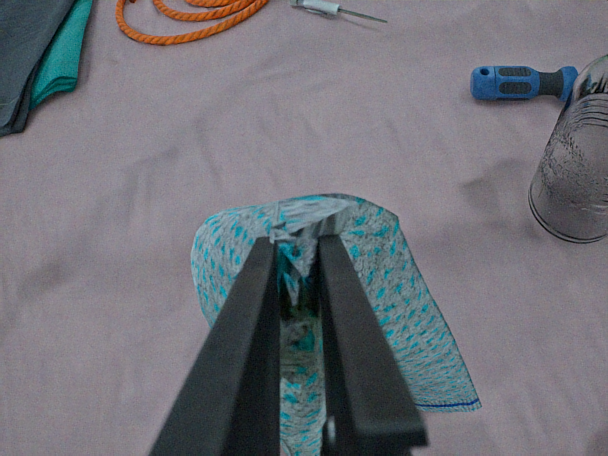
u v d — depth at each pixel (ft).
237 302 0.186
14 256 1.416
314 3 1.669
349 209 0.332
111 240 1.380
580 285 1.091
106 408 1.143
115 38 1.845
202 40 1.737
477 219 1.220
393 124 1.407
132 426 1.112
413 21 1.605
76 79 1.732
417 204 1.270
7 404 1.186
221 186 1.404
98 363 1.204
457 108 1.398
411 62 1.514
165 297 1.263
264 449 0.174
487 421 0.990
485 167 1.288
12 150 1.646
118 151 1.543
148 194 1.436
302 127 1.458
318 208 0.325
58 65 1.676
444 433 0.995
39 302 1.321
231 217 0.477
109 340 1.230
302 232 0.307
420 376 0.710
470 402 0.888
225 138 1.488
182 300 1.251
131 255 1.344
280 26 1.701
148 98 1.637
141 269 1.316
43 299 1.324
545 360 1.027
